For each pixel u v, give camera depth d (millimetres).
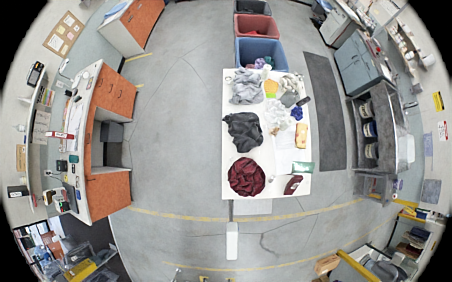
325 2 1266
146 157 1683
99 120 1463
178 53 1788
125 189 1469
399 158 748
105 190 1101
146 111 1726
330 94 1720
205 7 1882
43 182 489
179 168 1671
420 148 525
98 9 646
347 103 1716
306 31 1824
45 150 564
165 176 1665
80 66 894
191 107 1721
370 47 848
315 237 1579
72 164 777
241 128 758
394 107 938
